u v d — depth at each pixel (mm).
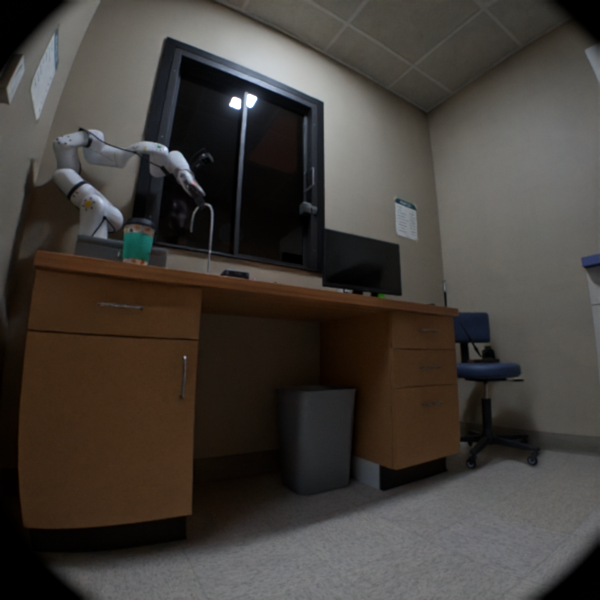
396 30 1993
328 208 1964
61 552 696
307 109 2033
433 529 937
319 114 2042
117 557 736
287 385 1628
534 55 1940
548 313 1803
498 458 1626
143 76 1485
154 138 1462
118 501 746
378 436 1329
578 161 1711
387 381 1324
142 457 796
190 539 872
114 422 778
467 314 1996
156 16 1564
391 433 1273
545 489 1159
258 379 1554
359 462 1404
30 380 696
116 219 1173
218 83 1784
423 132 2660
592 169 1644
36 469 666
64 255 754
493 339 2076
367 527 971
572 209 1732
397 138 2450
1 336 1001
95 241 889
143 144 1266
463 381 2222
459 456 1709
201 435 1375
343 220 2012
